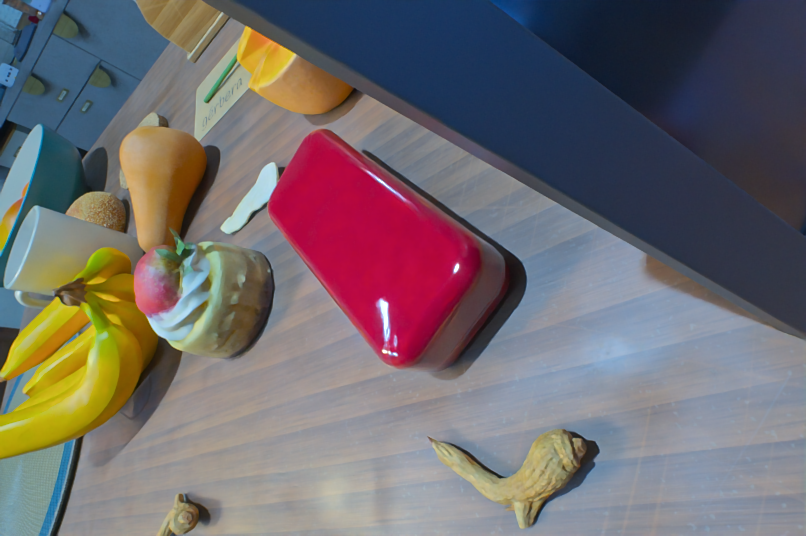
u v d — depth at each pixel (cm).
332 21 6.4
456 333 17.3
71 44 166.2
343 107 29.6
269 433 25.8
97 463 39.8
